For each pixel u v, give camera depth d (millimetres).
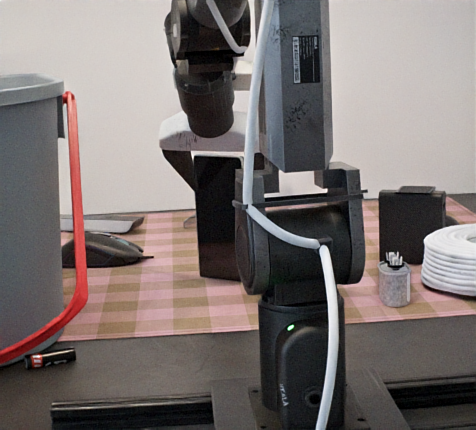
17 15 1600
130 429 776
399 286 1058
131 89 1636
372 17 1640
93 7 1606
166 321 1053
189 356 943
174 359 936
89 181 1660
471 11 1649
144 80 1635
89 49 1619
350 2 1633
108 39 1618
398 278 1056
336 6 1632
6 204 901
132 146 1654
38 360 919
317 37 670
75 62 1621
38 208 940
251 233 685
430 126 1681
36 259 944
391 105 1670
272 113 679
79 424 773
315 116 681
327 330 678
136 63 1628
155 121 1649
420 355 913
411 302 1079
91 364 931
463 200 1646
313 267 693
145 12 1614
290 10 663
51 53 1616
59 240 1003
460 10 1647
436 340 953
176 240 1440
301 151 683
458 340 949
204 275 1222
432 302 1074
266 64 674
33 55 1614
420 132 1682
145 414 779
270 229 668
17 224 915
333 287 660
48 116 948
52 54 1616
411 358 907
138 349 969
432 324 1002
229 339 988
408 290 1065
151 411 775
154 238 1460
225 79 1008
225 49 970
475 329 978
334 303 654
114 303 1129
